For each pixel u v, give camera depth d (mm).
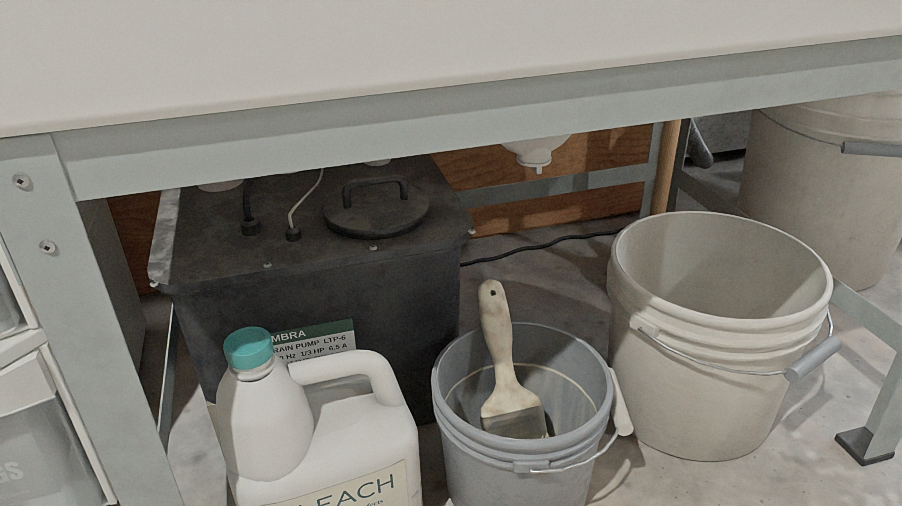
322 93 397
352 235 739
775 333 715
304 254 715
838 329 1053
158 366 1020
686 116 492
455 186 1231
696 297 966
